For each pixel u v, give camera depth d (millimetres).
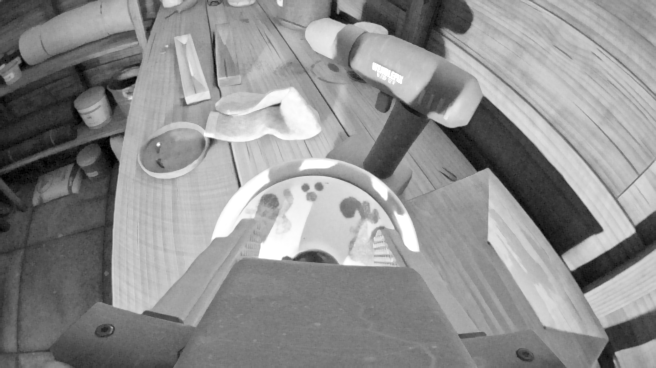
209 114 447
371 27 503
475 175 287
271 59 601
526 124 368
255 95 493
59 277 965
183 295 77
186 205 345
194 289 81
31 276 922
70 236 1106
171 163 381
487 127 450
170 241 311
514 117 387
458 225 244
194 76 501
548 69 307
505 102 395
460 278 211
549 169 347
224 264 101
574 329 179
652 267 174
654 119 177
